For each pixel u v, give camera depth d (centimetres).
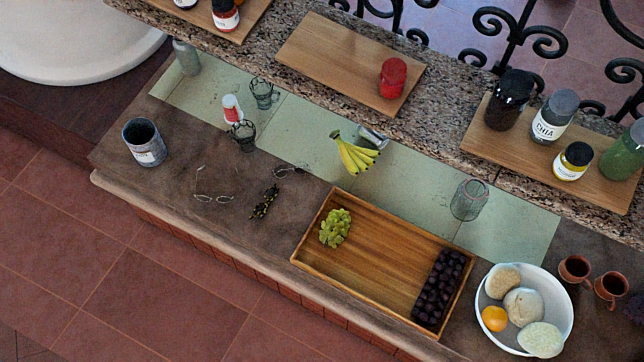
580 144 148.7
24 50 232.7
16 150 288.6
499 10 155.5
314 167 216.2
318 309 246.6
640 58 309.0
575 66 307.5
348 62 171.5
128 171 215.8
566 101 146.8
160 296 258.8
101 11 223.0
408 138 163.3
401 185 213.0
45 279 262.3
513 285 192.0
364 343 250.1
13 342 251.5
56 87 245.0
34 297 259.1
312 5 182.2
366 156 211.7
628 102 159.4
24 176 282.9
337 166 216.3
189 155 218.5
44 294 259.6
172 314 255.5
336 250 202.2
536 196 156.0
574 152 147.8
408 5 324.8
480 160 160.0
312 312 255.5
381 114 166.1
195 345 250.1
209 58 236.3
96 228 271.9
